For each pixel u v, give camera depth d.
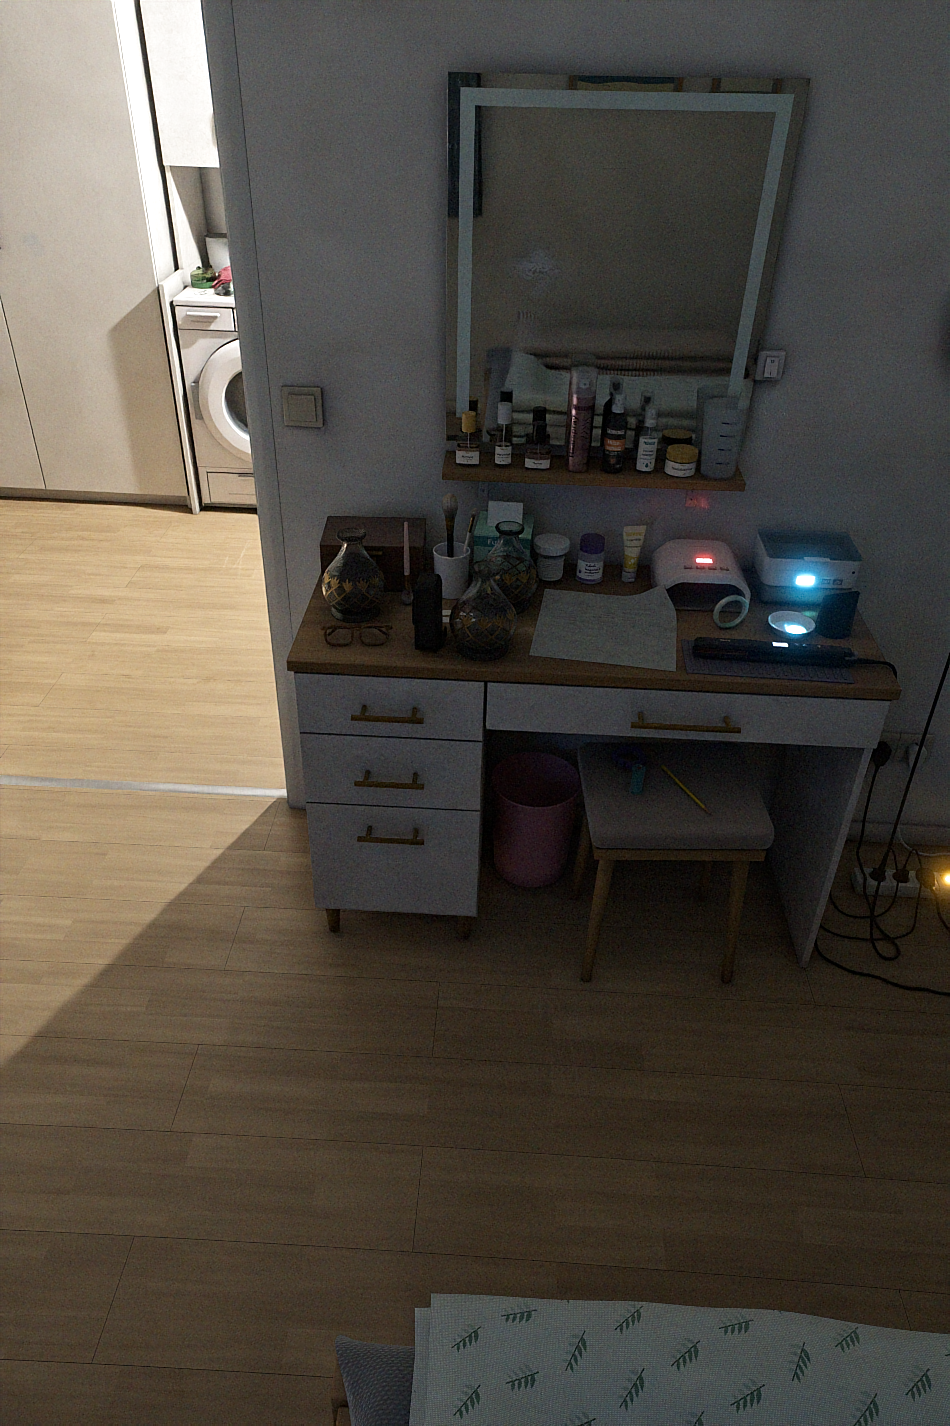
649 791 2.050
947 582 2.216
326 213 1.871
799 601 2.067
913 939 2.348
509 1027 2.115
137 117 3.535
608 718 1.898
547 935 2.329
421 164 1.819
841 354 1.961
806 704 1.857
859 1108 1.981
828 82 1.722
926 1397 0.989
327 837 2.105
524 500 2.161
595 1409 0.982
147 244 3.697
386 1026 2.111
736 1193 1.833
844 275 1.884
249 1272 1.702
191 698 3.101
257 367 2.035
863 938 2.340
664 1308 1.047
